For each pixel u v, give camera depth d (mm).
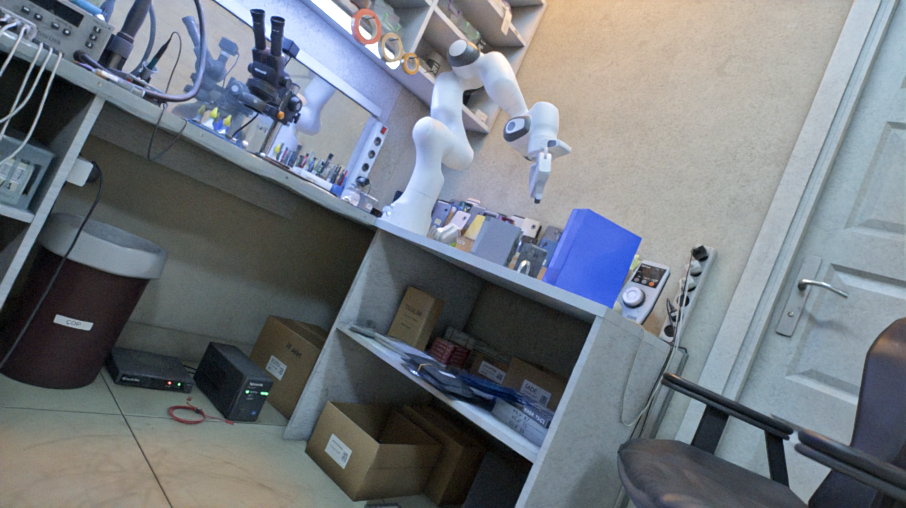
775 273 1466
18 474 957
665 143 1803
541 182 1500
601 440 1250
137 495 1044
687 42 1878
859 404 1121
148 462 1172
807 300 1450
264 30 1467
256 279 1987
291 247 2055
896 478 619
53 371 1280
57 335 1267
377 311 1708
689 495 841
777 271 1464
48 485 963
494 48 2475
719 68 1771
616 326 1129
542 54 2299
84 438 1153
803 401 1382
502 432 1148
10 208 1004
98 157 1525
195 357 1890
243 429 1535
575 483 1207
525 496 1053
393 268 1707
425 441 1675
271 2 1738
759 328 1447
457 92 1797
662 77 1894
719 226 1604
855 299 1387
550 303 1541
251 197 1833
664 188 1752
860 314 1370
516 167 2179
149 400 1454
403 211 1686
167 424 1370
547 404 1458
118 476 1076
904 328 1135
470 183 2312
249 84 1508
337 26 1891
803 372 1409
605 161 1926
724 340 1480
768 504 1072
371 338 1579
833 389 1361
